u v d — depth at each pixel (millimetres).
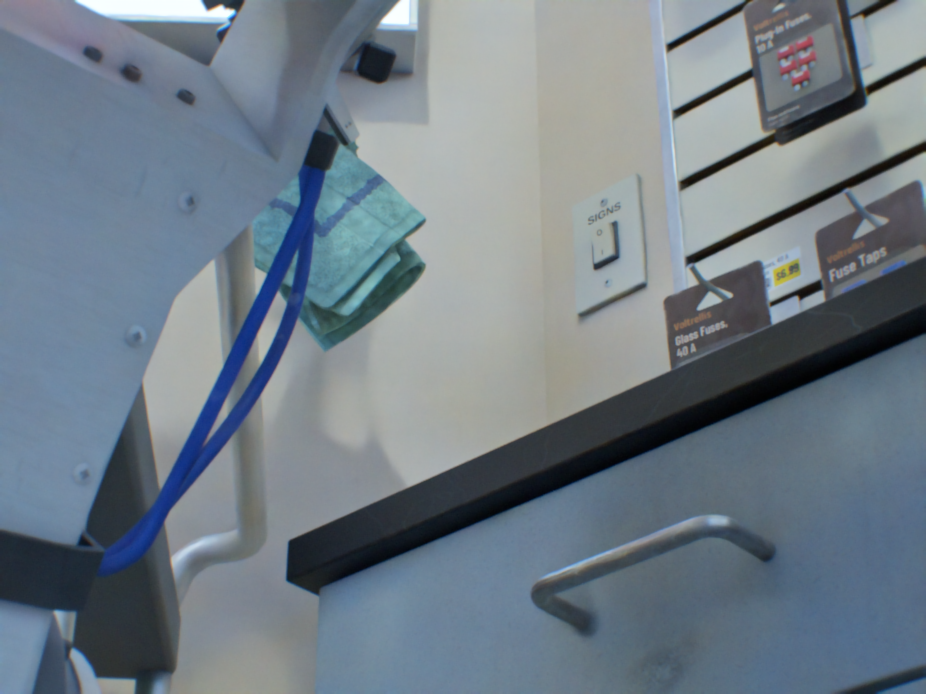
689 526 707
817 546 710
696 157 1433
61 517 535
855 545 698
